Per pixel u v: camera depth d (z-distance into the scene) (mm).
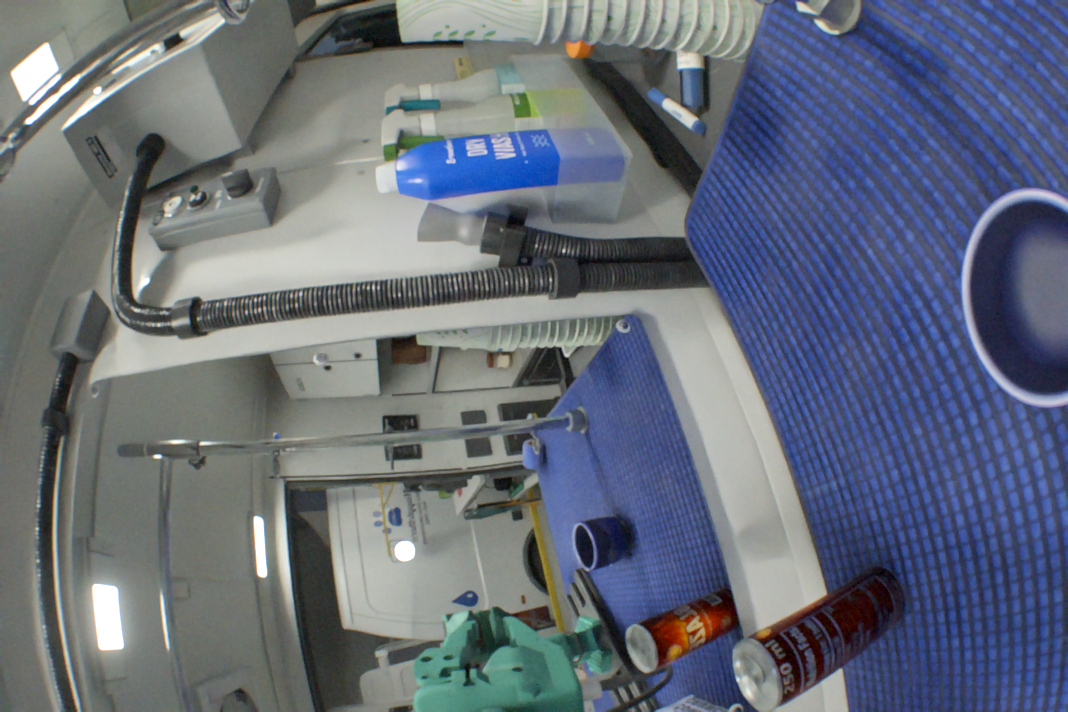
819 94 192
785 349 298
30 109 66
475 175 385
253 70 410
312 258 388
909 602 170
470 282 361
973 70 79
